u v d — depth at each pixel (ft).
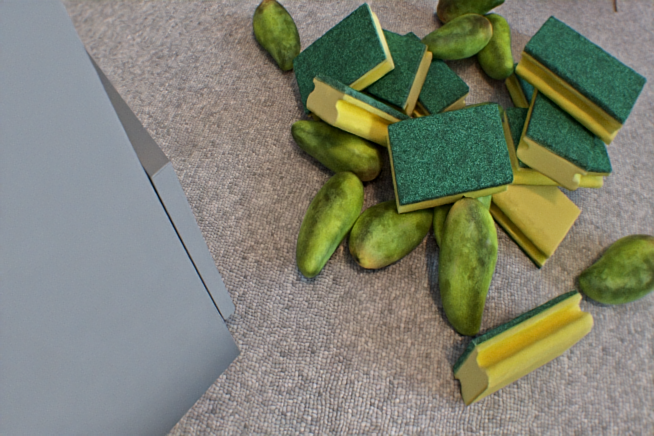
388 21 2.590
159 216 0.870
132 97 2.306
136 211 0.808
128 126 0.867
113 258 0.821
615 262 1.643
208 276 1.168
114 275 0.848
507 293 1.751
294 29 2.326
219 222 1.921
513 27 2.592
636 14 2.711
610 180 2.027
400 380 1.594
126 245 0.833
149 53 2.481
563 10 2.704
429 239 1.875
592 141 1.570
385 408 1.546
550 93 1.622
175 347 1.212
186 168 2.065
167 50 2.488
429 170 1.608
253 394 1.572
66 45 0.530
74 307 0.797
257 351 1.649
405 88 1.962
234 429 1.511
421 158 1.619
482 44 2.164
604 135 1.520
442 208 1.766
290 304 1.740
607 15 2.695
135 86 2.348
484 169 1.580
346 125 1.673
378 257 1.669
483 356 1.370
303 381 1.595
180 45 2.506
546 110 1.638
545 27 1.663
